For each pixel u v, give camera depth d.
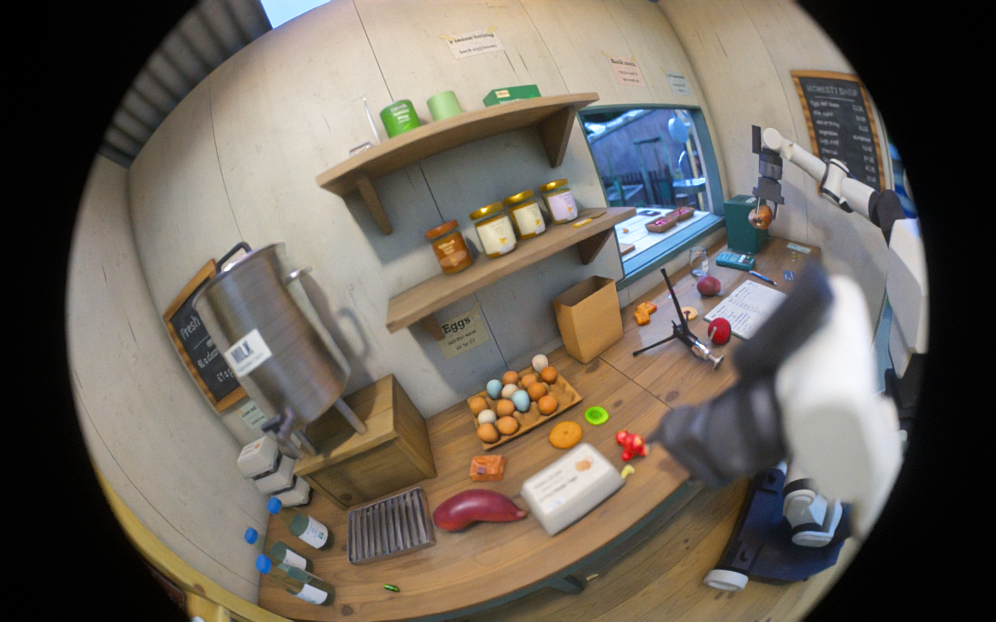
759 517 0.469
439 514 0.393
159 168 0.237
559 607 0.654
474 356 0.757
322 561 0.364
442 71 0.496
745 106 0.599
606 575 0.725
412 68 0.470
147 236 0.280
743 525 0.493
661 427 0.241
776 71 0.317
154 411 0.251
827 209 0.451
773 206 0.753
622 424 0.511
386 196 0.564
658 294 0.865
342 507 0.505
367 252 0.587
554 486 0.381
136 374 0.217
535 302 0.770
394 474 0.528
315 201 0.507
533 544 0.354
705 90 0.736
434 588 0.307
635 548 0.784
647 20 0.560
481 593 0.287
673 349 0.623
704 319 0.651
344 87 0.432
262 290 0.334
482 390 0.796
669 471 0.370
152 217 0.276
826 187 0.278
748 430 0.121
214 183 0.371
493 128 0.513
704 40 0.518
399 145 0.382
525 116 0.485
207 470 0.364
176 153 0.262
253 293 0.319
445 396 0.765
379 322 0.644
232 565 0.221
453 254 0.558
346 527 0.461
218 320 0.283
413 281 0.645
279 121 0.399
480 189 0.630
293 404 0.370
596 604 0.612
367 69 0.433
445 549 0.384
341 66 0.404
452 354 0.733
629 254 1.000
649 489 0.361
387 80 0.463
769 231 0.837
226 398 0.507
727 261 0.800
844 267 0.445
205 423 0.449
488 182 0.630
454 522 0.380
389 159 0.429
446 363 0.736
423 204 0.598
